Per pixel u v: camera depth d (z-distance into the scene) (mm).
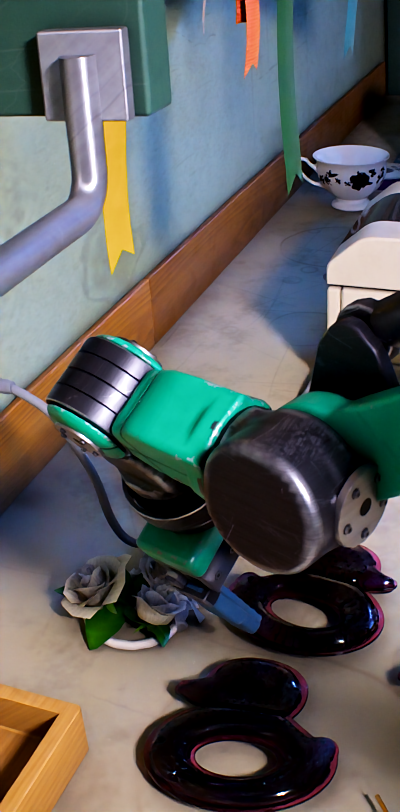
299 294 1030
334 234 1189
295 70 1318
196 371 889
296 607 600
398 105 1822
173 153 950
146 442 359
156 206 927
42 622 602
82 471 754
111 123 401
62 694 545
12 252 269
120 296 877
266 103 1211
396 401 307
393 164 1380
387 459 319
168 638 575
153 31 297
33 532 687
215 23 1012
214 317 992
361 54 1707
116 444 396
